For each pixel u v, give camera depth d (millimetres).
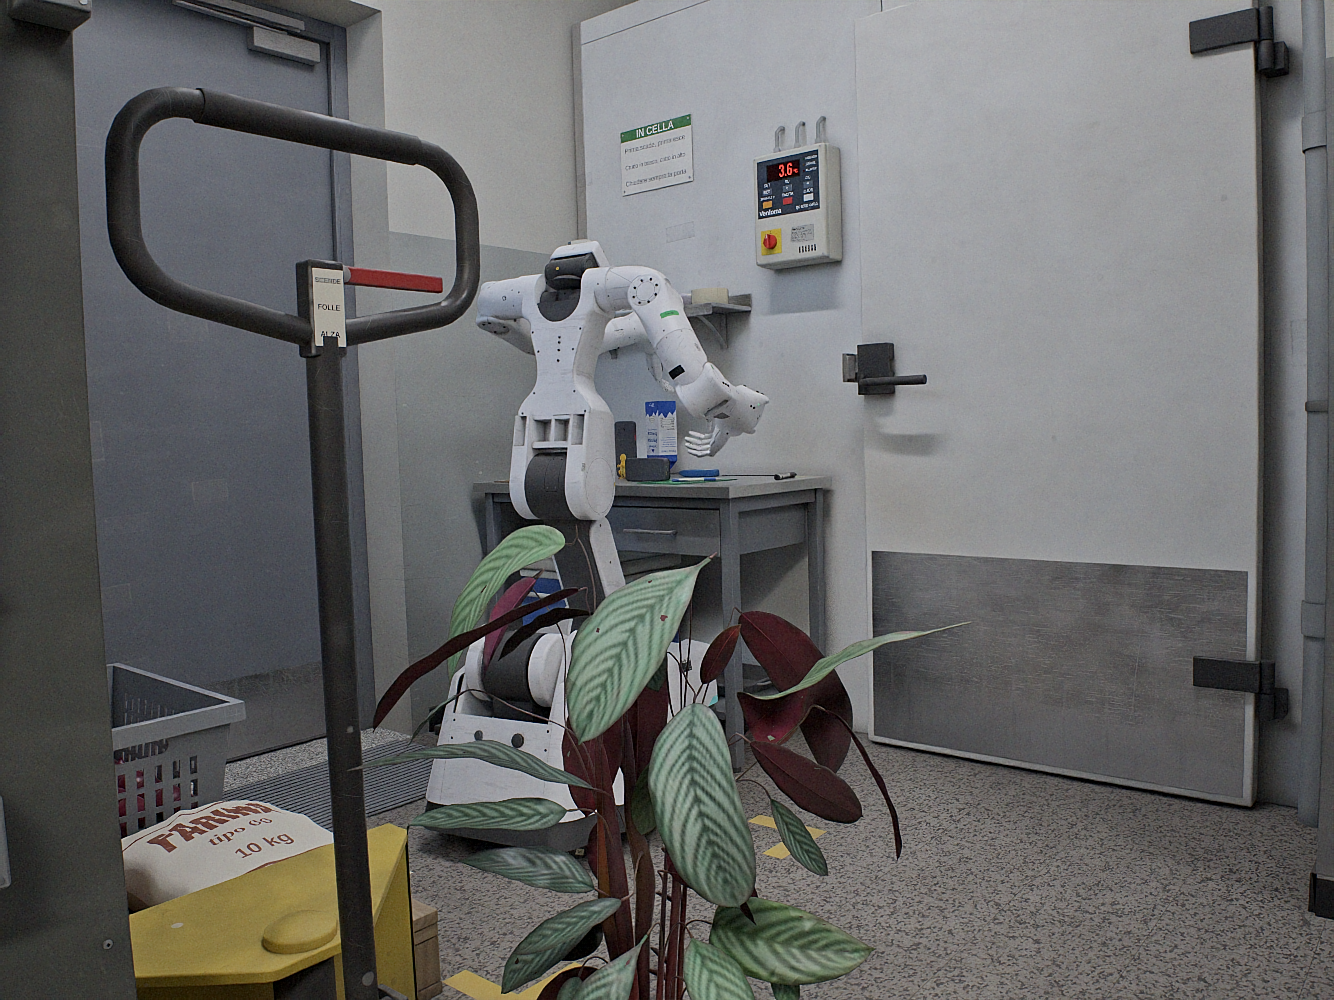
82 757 791
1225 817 2254
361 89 3034
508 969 998
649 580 914
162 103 876
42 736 768
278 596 2965
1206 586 2299
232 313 933
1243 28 2151
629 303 2271
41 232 760
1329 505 1738
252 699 2905
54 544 773
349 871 1040
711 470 3119
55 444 772
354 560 3134
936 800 2442
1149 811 2312
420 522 3104
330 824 2372
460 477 3218
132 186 859
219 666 2829
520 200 3384
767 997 1611
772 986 961
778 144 2988
